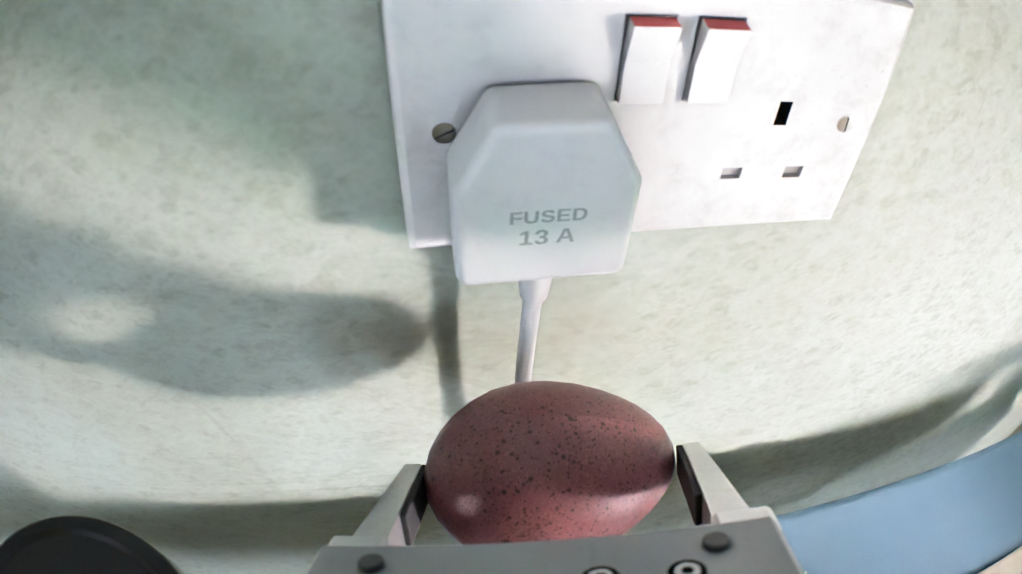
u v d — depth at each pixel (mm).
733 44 146
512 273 173
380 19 143
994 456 328
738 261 231
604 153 146
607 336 256
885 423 392
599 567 121
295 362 241
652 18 141
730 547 120
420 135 160
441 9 135
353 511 361
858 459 438
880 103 170
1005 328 324
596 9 140
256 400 258
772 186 191
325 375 250
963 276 266
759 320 264
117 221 175
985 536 289
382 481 332
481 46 144
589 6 139
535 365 264
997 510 300
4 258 176
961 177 211
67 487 310
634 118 165
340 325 228
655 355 272
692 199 191
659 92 157
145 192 169
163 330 216
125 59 137
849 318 275
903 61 168
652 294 239
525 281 186
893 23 147
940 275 262
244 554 408
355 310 222
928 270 257
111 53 134
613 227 165
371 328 231
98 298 199
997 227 241
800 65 157
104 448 277
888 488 322
